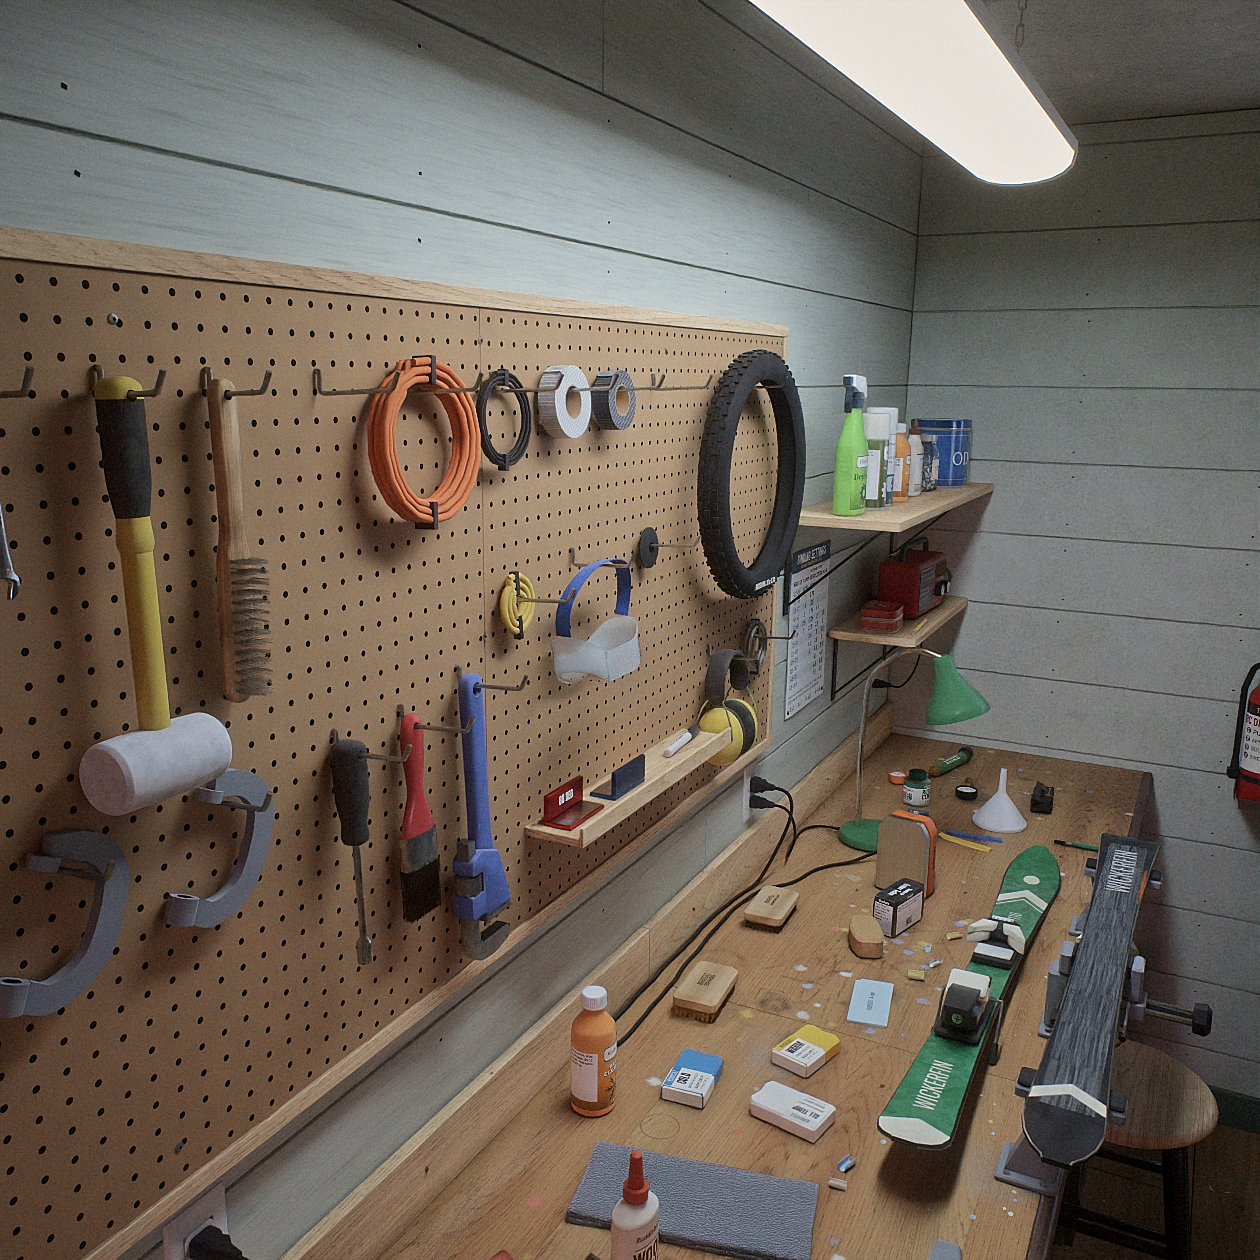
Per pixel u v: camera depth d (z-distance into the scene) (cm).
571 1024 165.2
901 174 274.2
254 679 98.0
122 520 84.8
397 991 126.4
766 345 202.7
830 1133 151.2
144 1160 97.4
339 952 116.8
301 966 112.0
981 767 293.2
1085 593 291.2
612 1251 120.6
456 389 113.0
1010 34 202.4
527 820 147.2
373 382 111.7
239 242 98.4
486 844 132.5
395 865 123.5
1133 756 293.5
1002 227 284.0
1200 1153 288.2
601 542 156.6
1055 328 282.8
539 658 145.4
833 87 225.5
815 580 249.1
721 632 199.0
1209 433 272.2
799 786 251.6
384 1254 129.8
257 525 100.4
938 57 120.7
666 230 168.8
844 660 278.0
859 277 254.1
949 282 291.9
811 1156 146.7
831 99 225.2
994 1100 158.7
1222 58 217.2
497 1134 150.0
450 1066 142.1
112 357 85.8
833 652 268.1
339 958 116.9
